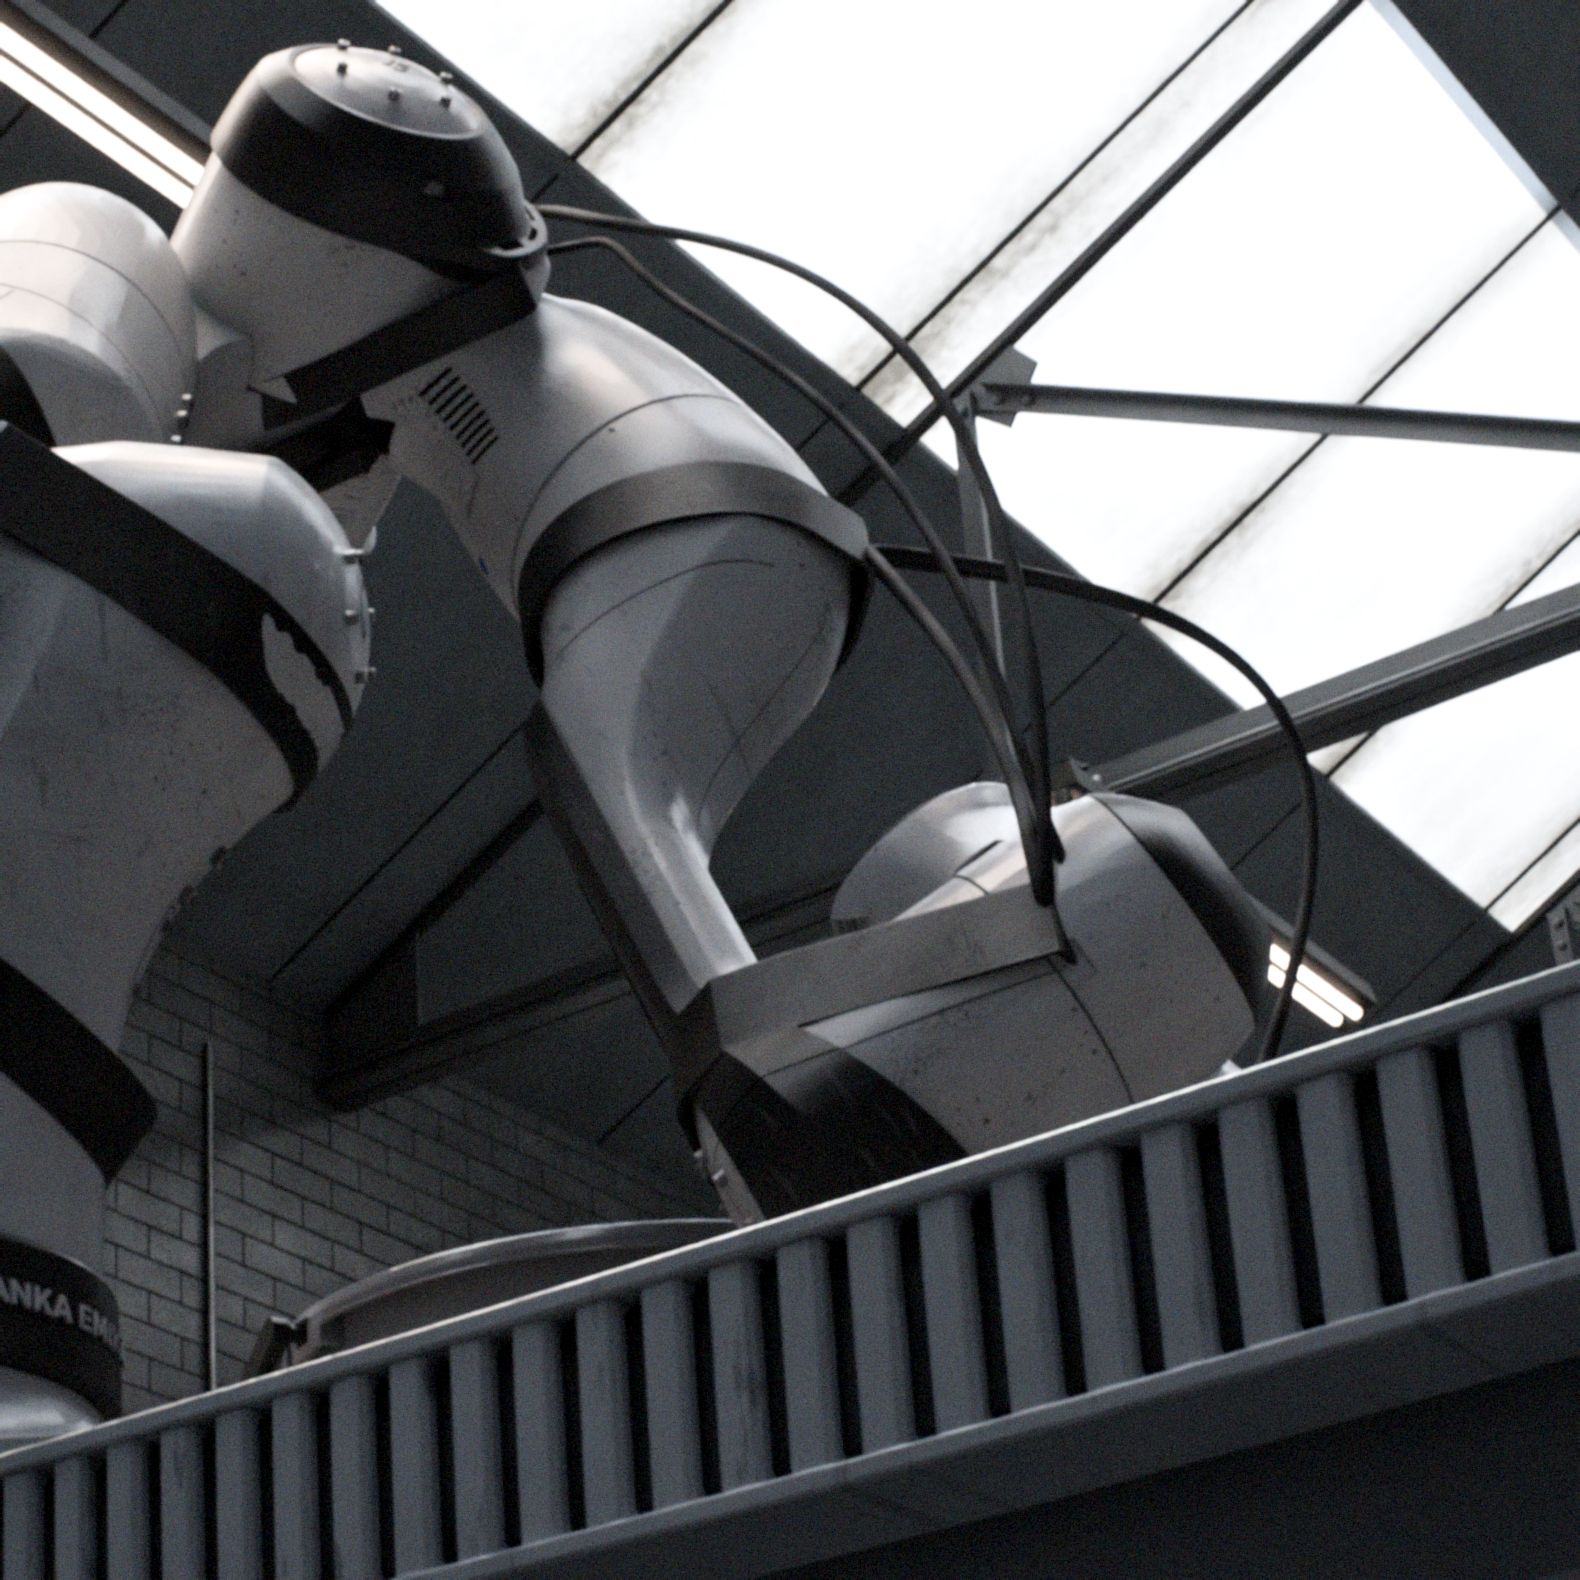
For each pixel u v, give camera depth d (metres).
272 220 1.287
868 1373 0.549
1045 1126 1.118
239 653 1.009
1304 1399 0.524
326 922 9.801
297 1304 9.503
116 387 1.154
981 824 1.203
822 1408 0.551
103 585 1.006
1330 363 10.235
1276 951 9.171
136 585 1.007
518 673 9.528
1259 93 9.391
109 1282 8.905
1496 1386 0.535
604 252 8.757
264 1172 9.561
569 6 8.252
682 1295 0.575
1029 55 8.987
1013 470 9.918
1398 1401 0.528
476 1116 10.457
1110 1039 1.120
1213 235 9.693
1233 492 10.395
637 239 8.778
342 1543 0.594
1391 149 9.794
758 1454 0.555
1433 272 10.190
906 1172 1.102
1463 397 10.599
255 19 7.867
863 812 10.520
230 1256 9.333
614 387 1.302
